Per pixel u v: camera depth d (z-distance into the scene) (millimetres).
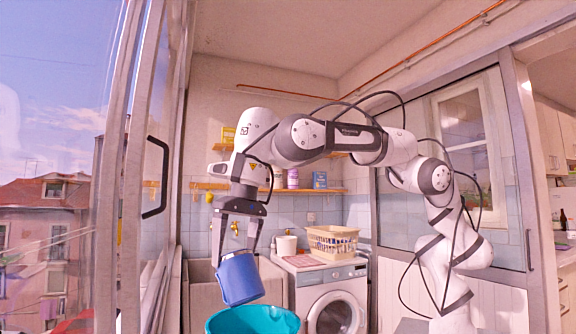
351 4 1638
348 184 2487
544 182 1134
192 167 2057
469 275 1262
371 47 2151
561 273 1317
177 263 1336
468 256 709
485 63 1255
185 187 2004
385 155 642
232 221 2110
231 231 2094
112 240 350
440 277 765
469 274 1262
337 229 2261
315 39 2055
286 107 2483
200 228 2000
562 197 2290
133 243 360
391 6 1637
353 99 2502
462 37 1437
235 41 2064
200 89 2177
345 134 556
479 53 1278
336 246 1877
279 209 2290
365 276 1867
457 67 1407
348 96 2584
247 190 553
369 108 2169
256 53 2259
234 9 1680
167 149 440
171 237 1874
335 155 2427
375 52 2217
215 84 2238
